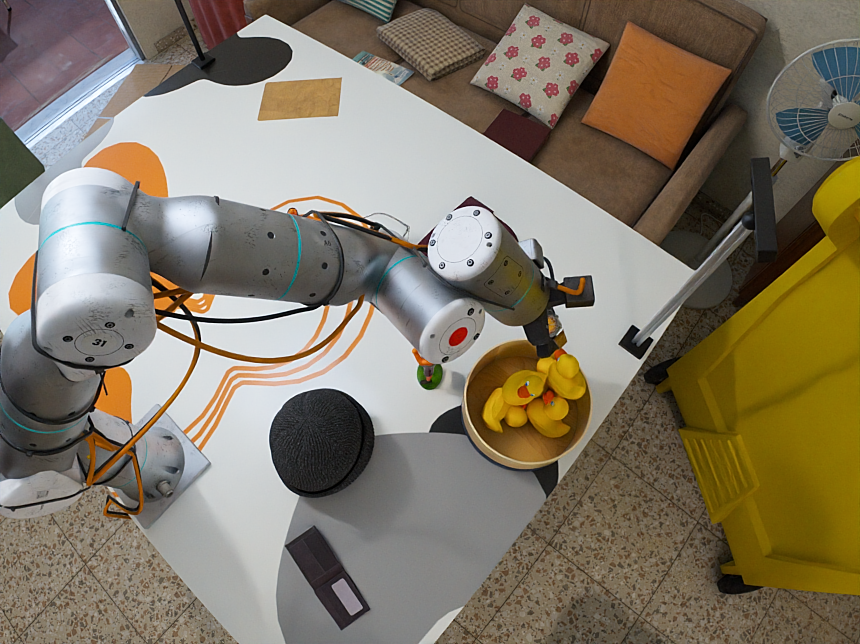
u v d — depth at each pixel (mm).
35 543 1589
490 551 908
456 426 1008
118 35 2819
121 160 1315
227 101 1405
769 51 1519
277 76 1448
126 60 2699
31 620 1473
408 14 2049
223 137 1342
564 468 973
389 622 855
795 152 1333
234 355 528
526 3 1834
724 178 2037
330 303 604
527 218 1222
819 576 1041
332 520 930
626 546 1622
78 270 359
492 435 990
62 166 1314
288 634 843
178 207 460
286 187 1263
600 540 1632
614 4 1600
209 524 922
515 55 1795
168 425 990
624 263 1170
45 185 1285
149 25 2552
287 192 1256
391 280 635
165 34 2670
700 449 1502
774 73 1563
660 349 1925
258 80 1442
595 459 1748
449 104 1883
